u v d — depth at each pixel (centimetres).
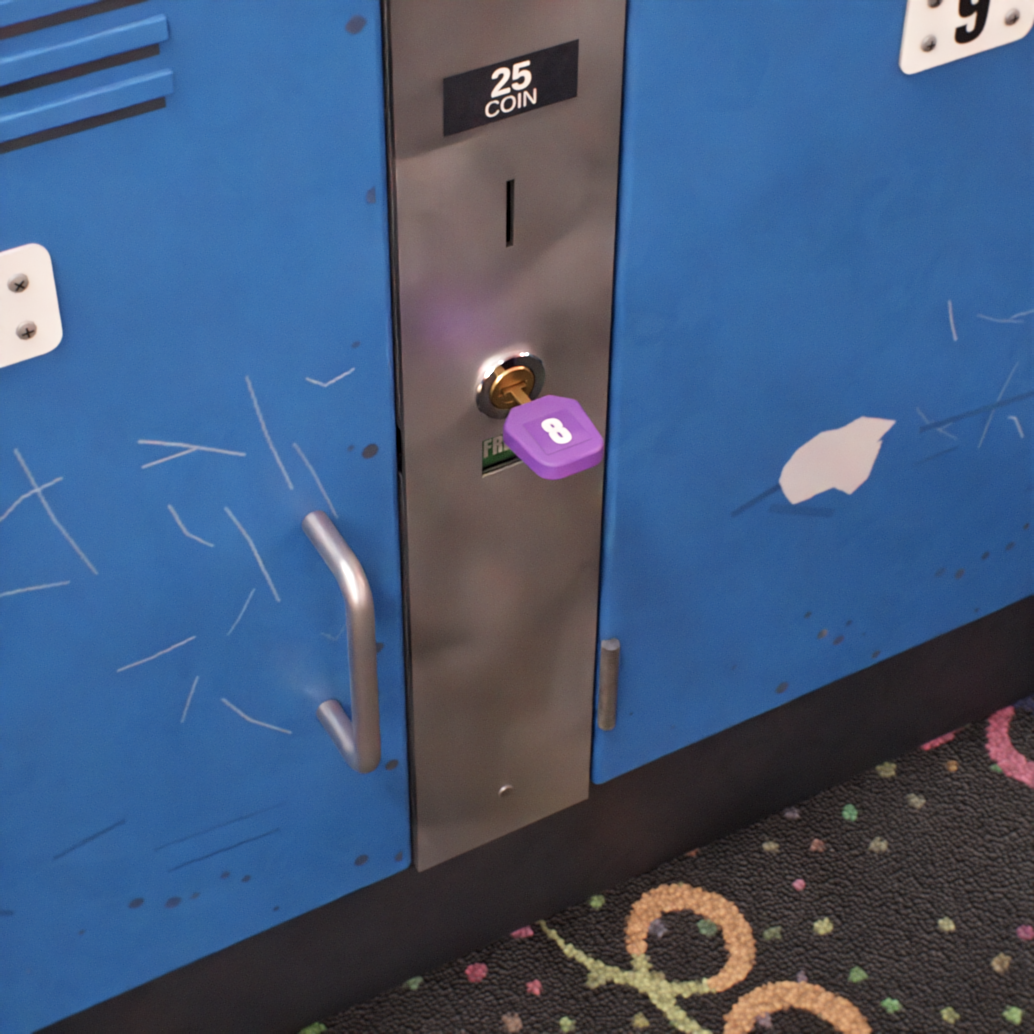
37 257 66.3
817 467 92.1
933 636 104.8
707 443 87.7
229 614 79.9
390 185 72.5
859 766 114.8
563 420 78.1
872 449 93.3
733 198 80.0
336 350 74.8
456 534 83.8
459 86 70.8
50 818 81.7
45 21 61.8
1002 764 115.9
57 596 75.2
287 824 89.0
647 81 74.5
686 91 75.6
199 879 88.3
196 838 86.6
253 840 88.5
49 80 63.0
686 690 97.3
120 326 69.6
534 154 74.2
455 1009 104.8
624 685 94.8
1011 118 85.0
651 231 78.9
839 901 109.4
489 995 105.3
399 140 70.9
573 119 74.1
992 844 112.0
